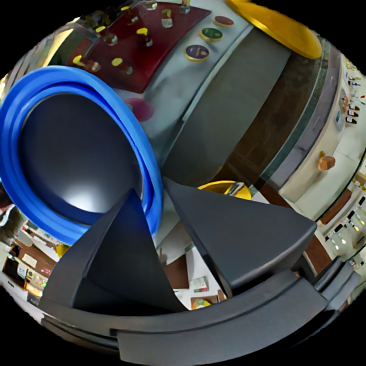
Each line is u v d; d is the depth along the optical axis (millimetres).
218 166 98
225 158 94
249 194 86
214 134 82
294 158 617
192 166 97
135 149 61
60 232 95
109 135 62
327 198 467
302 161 555
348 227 256
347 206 309
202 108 70
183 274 1492
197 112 72
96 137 61
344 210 323
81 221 110
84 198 86
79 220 109
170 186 58
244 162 97
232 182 78
